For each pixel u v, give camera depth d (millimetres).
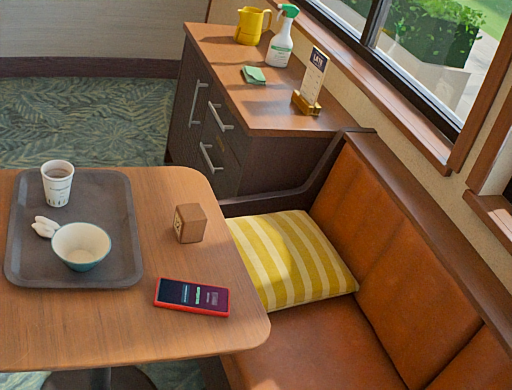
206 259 1198
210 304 1074
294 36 2287
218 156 1985
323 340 1456
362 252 1561
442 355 1258
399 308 1396
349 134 1697
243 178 1777
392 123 1684
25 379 1582
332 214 1738
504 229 1231
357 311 1578
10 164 2463
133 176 1383
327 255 1574
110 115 3034
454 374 1195
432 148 1494
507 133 1218
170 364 1792
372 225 1532
